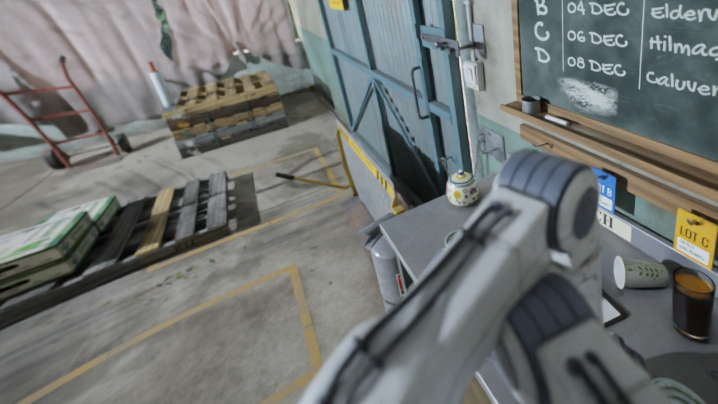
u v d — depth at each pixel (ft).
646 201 3.574
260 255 8.889
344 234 9.149
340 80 13.164
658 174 2.965
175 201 11.209
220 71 18.739
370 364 0.878
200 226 10.337
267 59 19.595
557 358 0.982
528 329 1.051
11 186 14.650
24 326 8.446
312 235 9.294
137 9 16.696
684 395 2.564
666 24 2.847
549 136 4.440
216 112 14.818
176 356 6.855
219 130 15.037
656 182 3.381
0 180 15.279
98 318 8.071
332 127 15.589
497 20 4.750
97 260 9.094
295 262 8.502
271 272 8.319
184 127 14.421
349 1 9.689
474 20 5.202
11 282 8.578
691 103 2.856
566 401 0.926
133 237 9.849
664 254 3.451
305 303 7.397
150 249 9.091
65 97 16.602
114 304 8.294
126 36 16.750
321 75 18.093
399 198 10.191
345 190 10.962
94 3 16.223
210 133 14.910
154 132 18.114
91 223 9.746
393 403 0.815
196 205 10.619
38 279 8.701
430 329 0.953
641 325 3.002
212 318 7.412
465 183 4.550
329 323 6.901
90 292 8.791
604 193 3.747
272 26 19.108
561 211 1.160
